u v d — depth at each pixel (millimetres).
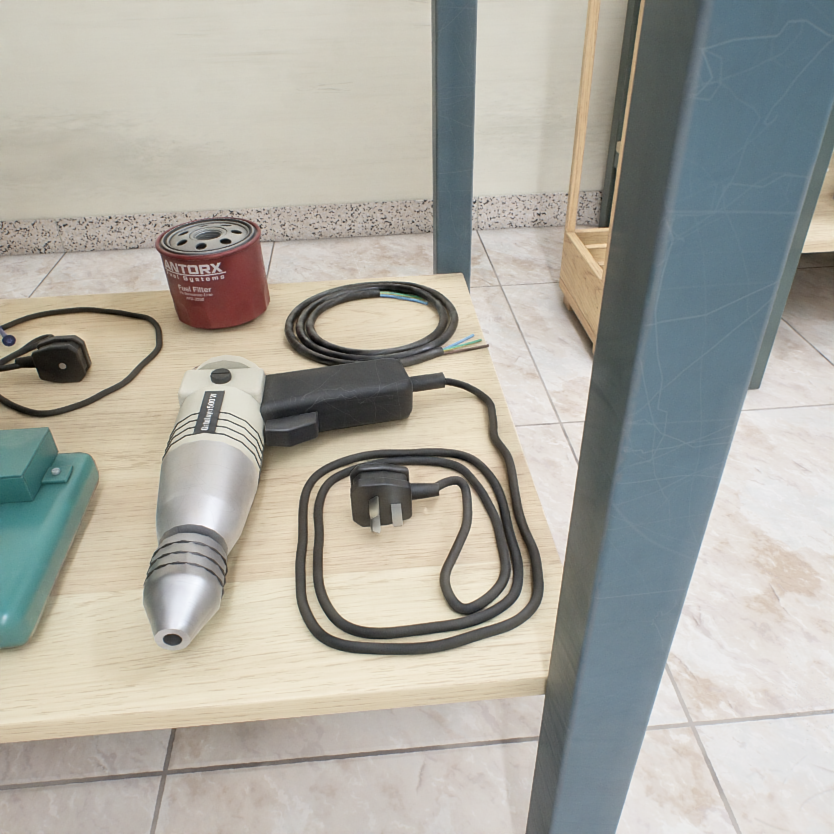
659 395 226
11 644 388
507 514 473
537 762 415
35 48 1262
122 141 1363
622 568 272
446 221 775
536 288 1278
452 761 568
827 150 804
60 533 439
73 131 1345
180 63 1294
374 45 1303
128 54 1279
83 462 489
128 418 587
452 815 534
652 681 318
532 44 1323
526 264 1367
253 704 372
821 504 800
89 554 461
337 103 1355
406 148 1413
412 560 450
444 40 673
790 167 187
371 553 455
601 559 270
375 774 561
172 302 764
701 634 661
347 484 511
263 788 554
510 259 1388
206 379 523
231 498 432
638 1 1234
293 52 1299
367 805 541
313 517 484
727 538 761
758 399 973
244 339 693
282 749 580
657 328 212
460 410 584
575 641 312
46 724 367
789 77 174
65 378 631
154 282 1341
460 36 672
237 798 548
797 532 765
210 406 483
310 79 1327
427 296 739
